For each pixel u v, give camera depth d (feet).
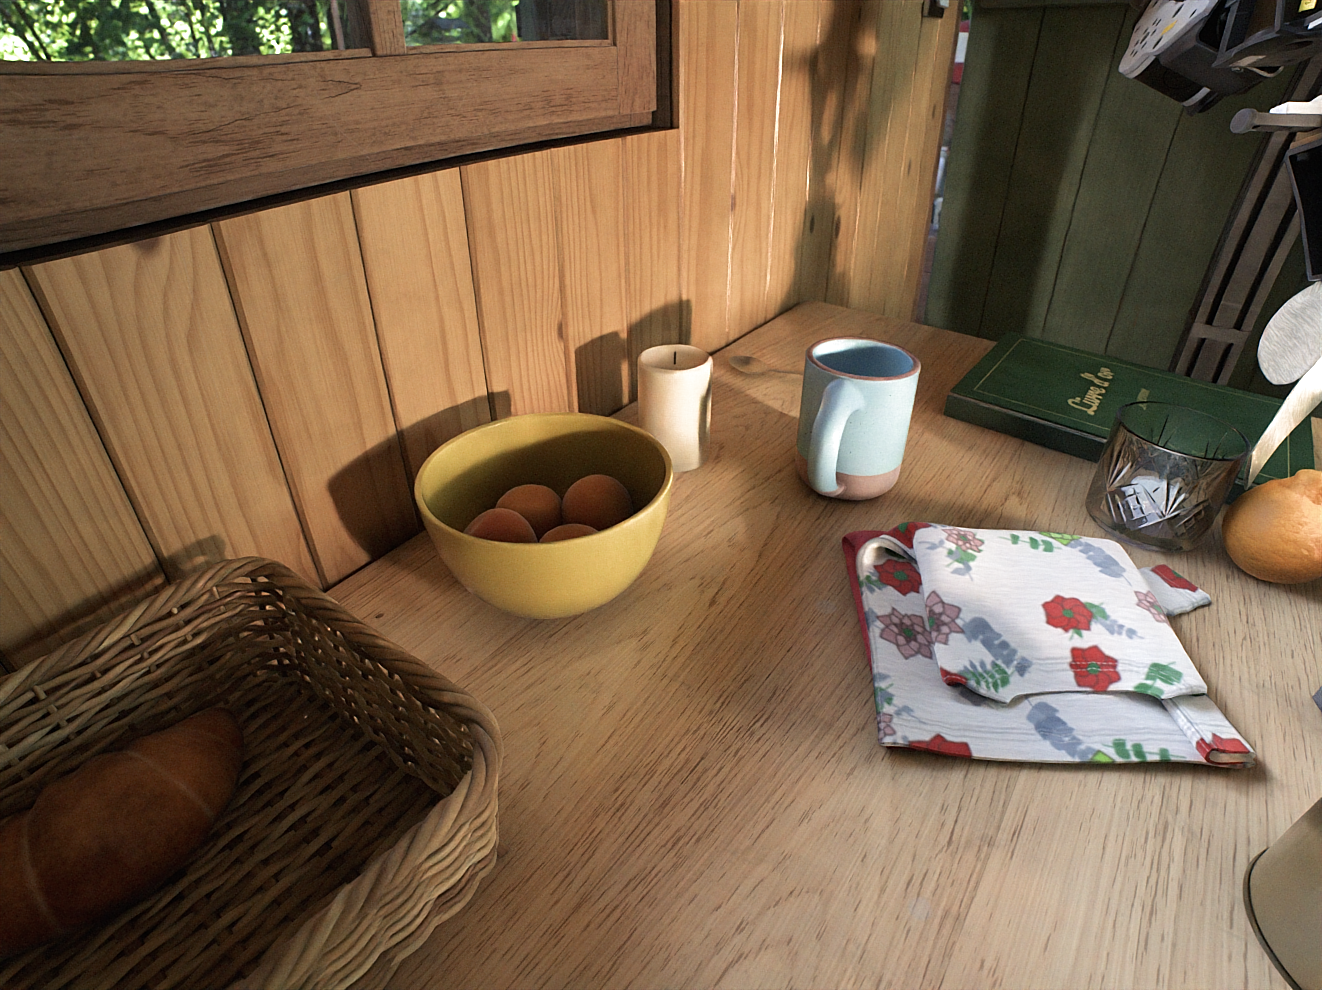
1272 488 1.434
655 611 1.467
